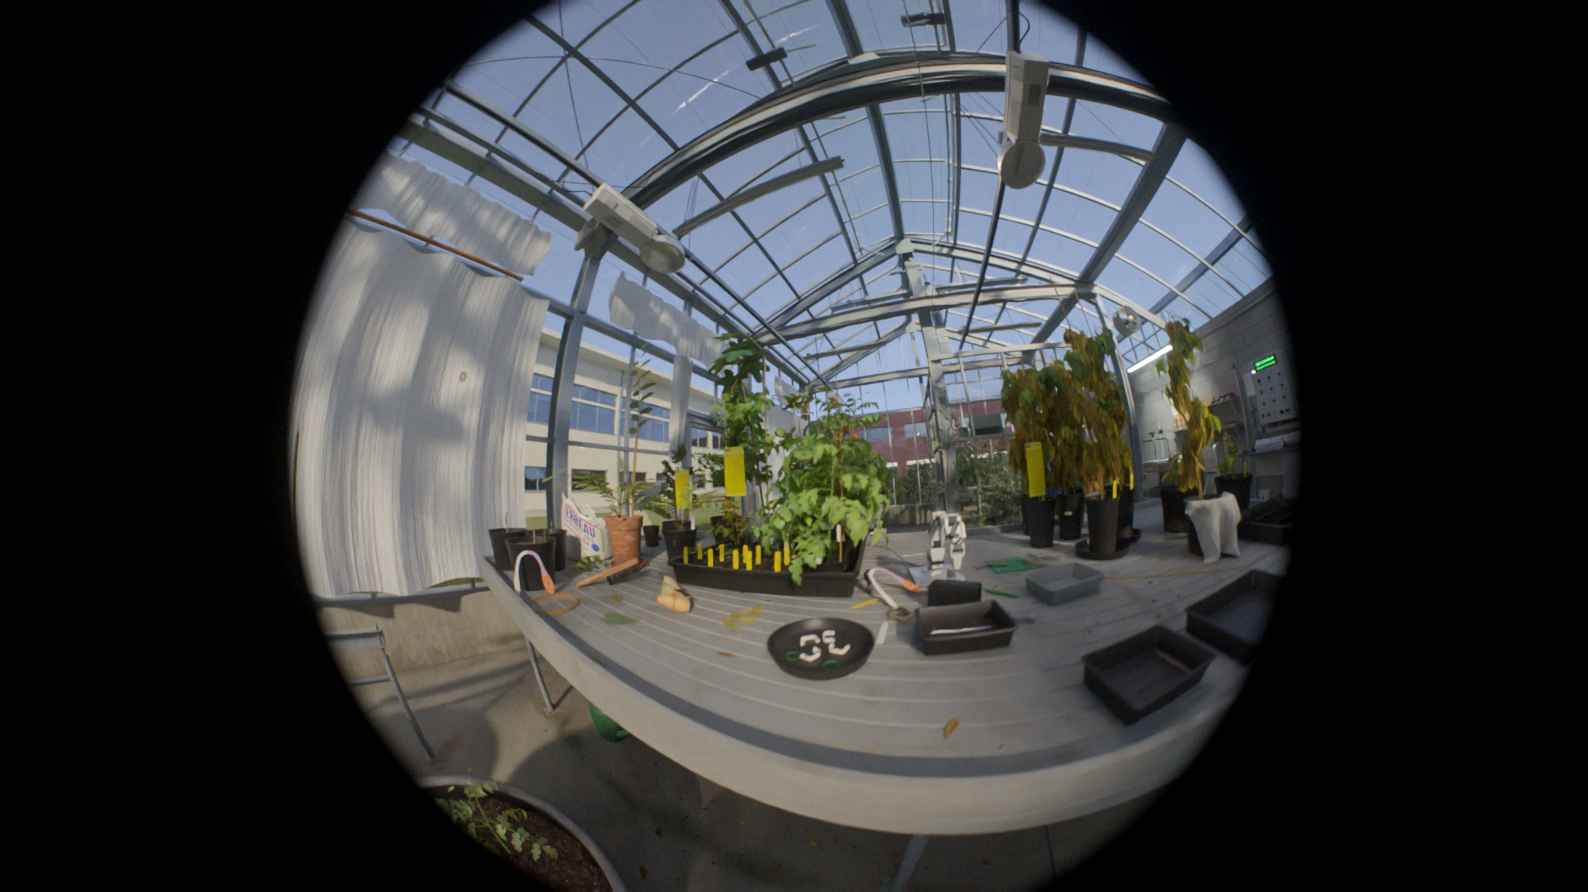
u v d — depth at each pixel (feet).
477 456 3.741
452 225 2.416
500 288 3.952
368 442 1.573
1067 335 2.897
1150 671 0.542
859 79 2.847
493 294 3.851
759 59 3.444
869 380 21.805
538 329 5.187
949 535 2.488
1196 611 0.557
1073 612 1.518
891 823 0.523
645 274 9.250
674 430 9.621
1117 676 0.682
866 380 21.898
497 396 4.309
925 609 2.092
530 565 2.585
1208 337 4.178
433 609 2.413
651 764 2.129
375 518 1.575
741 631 2.285
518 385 4.834
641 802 1.473
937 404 11.770
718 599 3.065
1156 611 0.930
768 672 1.653
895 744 0.898
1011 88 1.300
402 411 2.190
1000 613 1.743
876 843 1.093
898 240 12.772
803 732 1.064
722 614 2.649
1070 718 0.634
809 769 0.719
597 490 4.050
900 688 1.338
